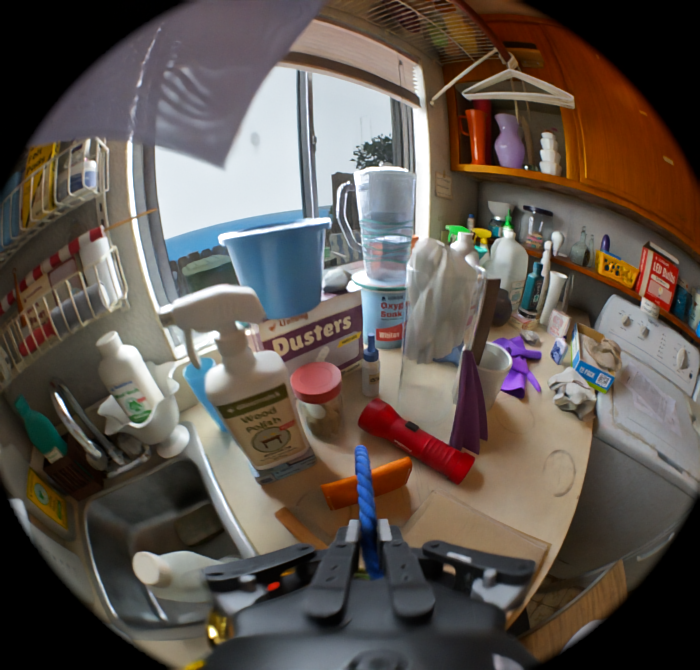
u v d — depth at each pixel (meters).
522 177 0.554
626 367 0.410
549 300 0.617
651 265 0.309
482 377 0.345
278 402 0.243
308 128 0.415
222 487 0.283
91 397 0.262
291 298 0.323
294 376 0.333
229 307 0.187
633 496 0.176
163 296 0.387
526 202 0.792
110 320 0.271
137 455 0.281
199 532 0.283
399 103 0.538
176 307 0.164
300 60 0.258
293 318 0.369
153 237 0.343
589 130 0.234
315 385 0.316
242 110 0.079
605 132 0.185
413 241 0.690
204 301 0.173
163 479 0.296
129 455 0.277
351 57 0.317
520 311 0.637
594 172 0.317
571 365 0.462
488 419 0.379
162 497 0.297
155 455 0.306
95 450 0.158
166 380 0.332
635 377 0.361
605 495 0.264
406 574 0.054
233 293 0.185
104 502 0.193
